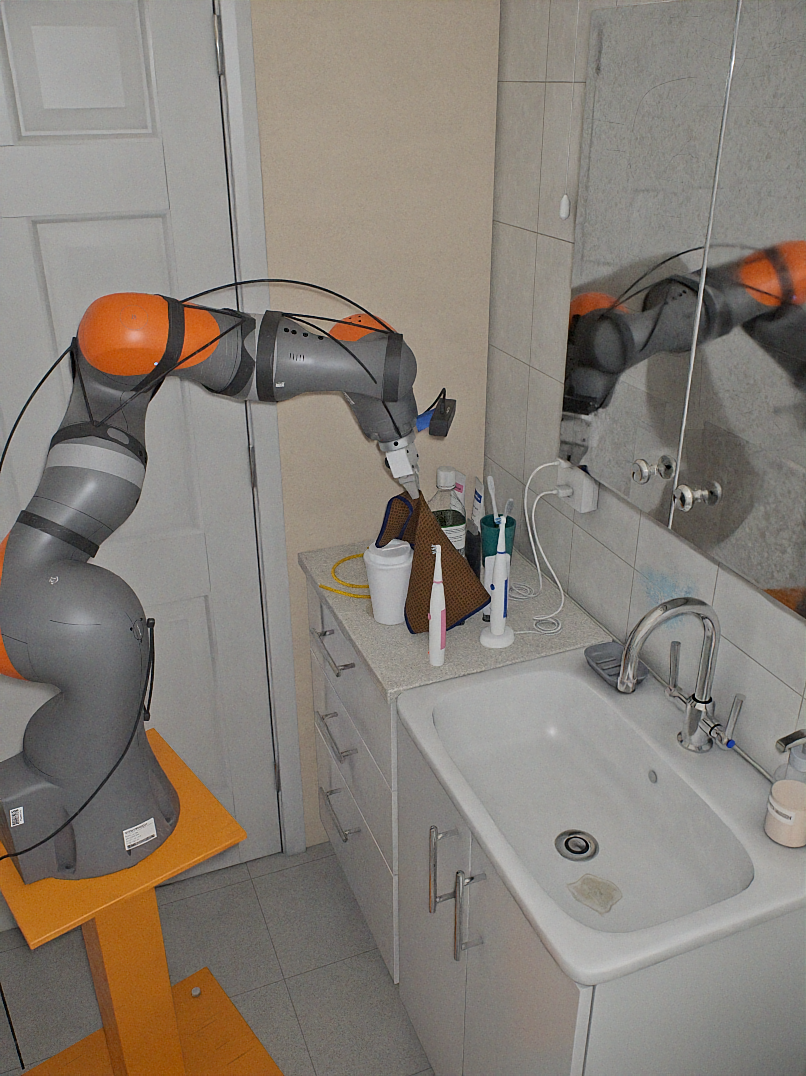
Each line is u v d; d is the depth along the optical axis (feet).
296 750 7.294
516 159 5.732
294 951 6.886
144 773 4.550
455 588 5.537
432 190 5.920
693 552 4.752
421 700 5.048
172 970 6.740
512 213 5.889
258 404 6.025
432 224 6.012
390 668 5.320
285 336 4.738
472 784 5.092
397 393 4.898
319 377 4.786
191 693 6.798
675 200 3.662
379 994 6.562
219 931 7.047
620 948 3.614
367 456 6.523
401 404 5.091
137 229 5.398
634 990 3.689
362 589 6.135
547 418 5.912
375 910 6.393
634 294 4.011
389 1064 6.097
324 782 7.238
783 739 3.890
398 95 5.603
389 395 4.909
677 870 4.516
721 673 4.704
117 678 4.139
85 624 3.999
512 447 6.429
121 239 5.377
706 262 3.574
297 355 4.741
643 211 3.859
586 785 5.092
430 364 6.415
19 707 6.331
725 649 4.643
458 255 6.165
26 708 6.354
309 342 4.759
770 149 3.166
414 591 5.526
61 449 4.265
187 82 5.157
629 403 4.180
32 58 4.857
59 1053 6.123
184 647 6.620
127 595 4.198
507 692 5.278
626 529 5.287
